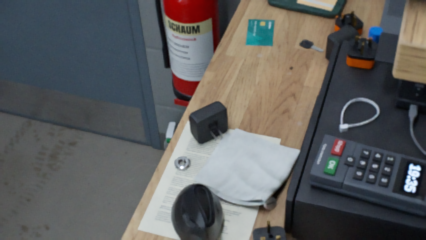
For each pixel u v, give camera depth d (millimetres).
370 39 1038
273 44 1259
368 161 874
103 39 2024
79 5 1950
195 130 1063
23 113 2467
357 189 849
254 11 1337
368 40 1040
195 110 1141
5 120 2484
